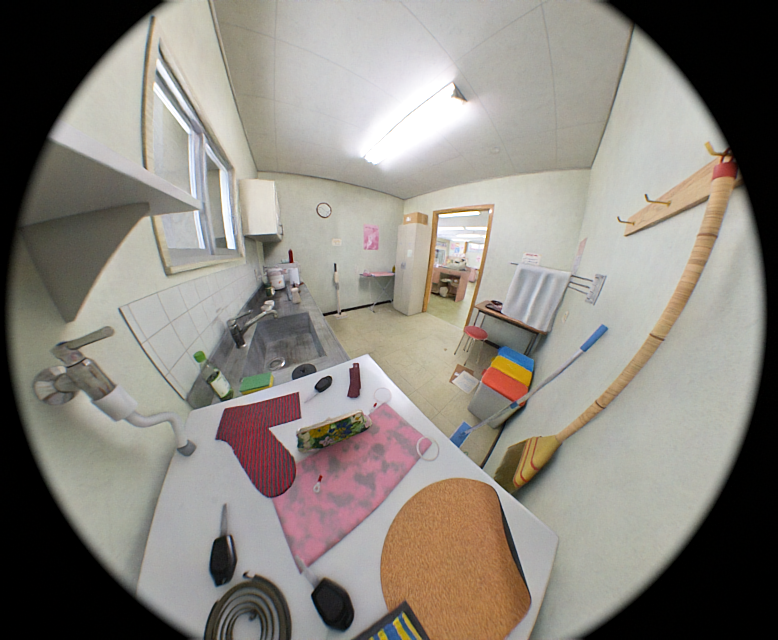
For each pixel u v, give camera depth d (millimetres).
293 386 333
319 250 2262
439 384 1378
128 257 112
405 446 224
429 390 1311
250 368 509
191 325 303
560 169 804
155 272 184
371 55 309
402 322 2659
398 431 252
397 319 2766
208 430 176
